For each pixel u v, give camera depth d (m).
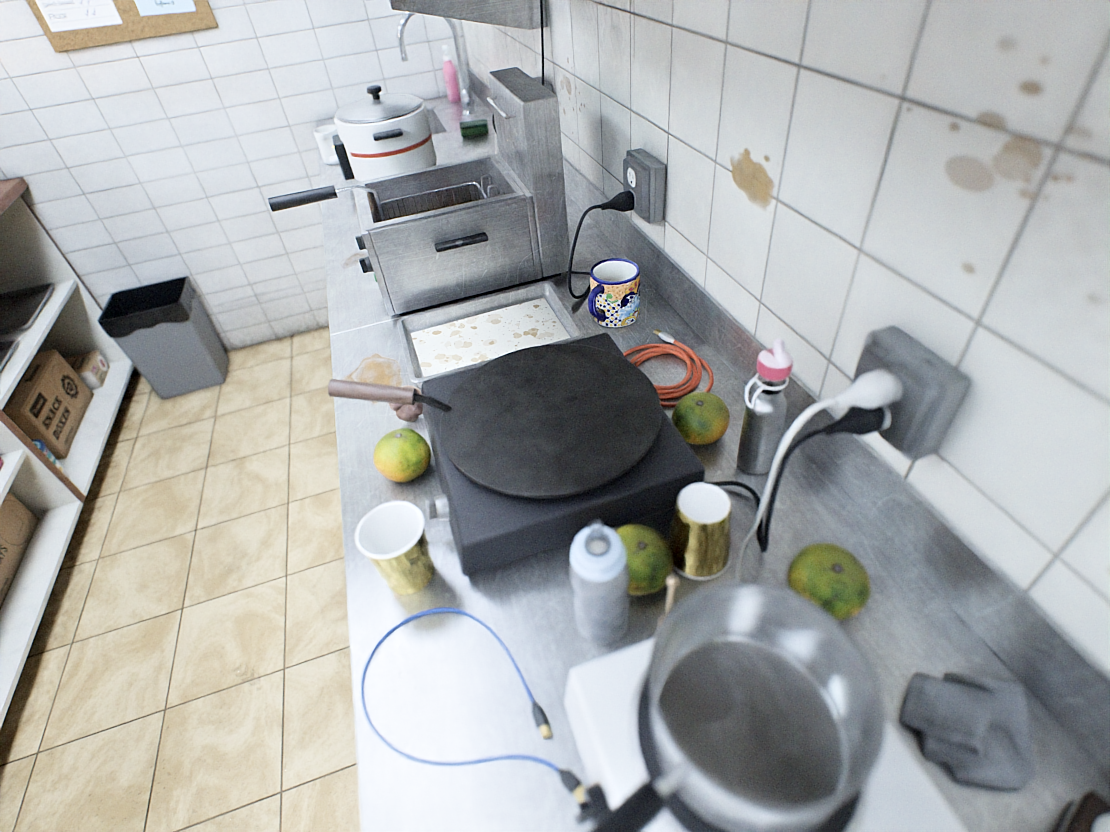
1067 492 0.482
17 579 1.785
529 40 1.522
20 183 2.118
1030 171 0.441
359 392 0.799
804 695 0.497
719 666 0.522
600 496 0.699
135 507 2.095
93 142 2.148
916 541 0.658
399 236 1.068
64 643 1.717
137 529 2.017
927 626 0.622
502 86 1.094
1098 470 0.454
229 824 1.333
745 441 0.771
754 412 0.731
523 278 1.200
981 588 0.588
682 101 0.887
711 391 0.928
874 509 0.712
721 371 0.962
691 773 0.403
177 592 1.811
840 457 0.748
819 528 0.724
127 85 2.078
